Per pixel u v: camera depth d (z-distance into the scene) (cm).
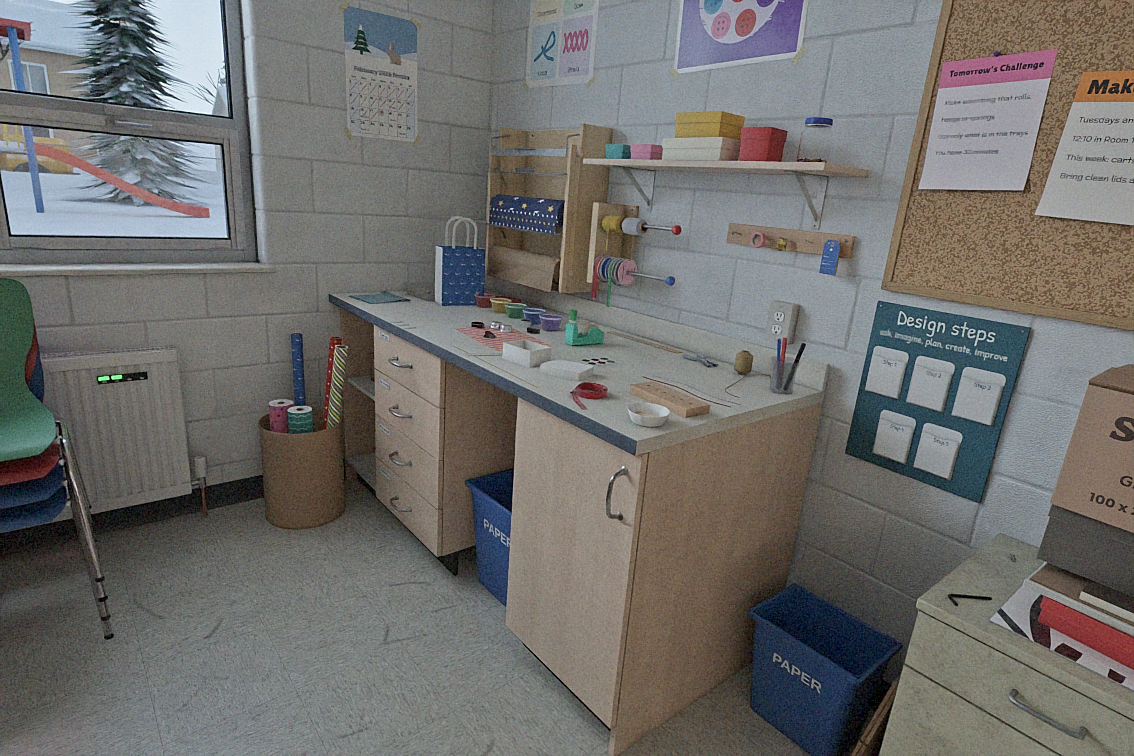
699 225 204.1
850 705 149.8
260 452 260.4
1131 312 123.8
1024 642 107.8
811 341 179.2
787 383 169.5
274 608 198.9
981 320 144.6
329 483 246.0
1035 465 140.7
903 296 158.0
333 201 252.4
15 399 184.1
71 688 163.2
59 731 150.8
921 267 152.4
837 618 170.1
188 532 236.0
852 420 171.4
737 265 194.8
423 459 213.8
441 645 188.8
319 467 240.7
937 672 117.2
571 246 230.6
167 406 225.2
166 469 230.4
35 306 202.4
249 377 249.8
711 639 171.6
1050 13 127.7
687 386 169.0
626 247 228.5
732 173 192.0
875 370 164.3
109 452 217.7
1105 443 107.0
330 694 167.8
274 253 243.5
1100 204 125.1
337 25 236.4
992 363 144.0
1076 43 125.1
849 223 166.3
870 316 165.1
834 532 180.7
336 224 255.5
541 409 156.8
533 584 169.8
